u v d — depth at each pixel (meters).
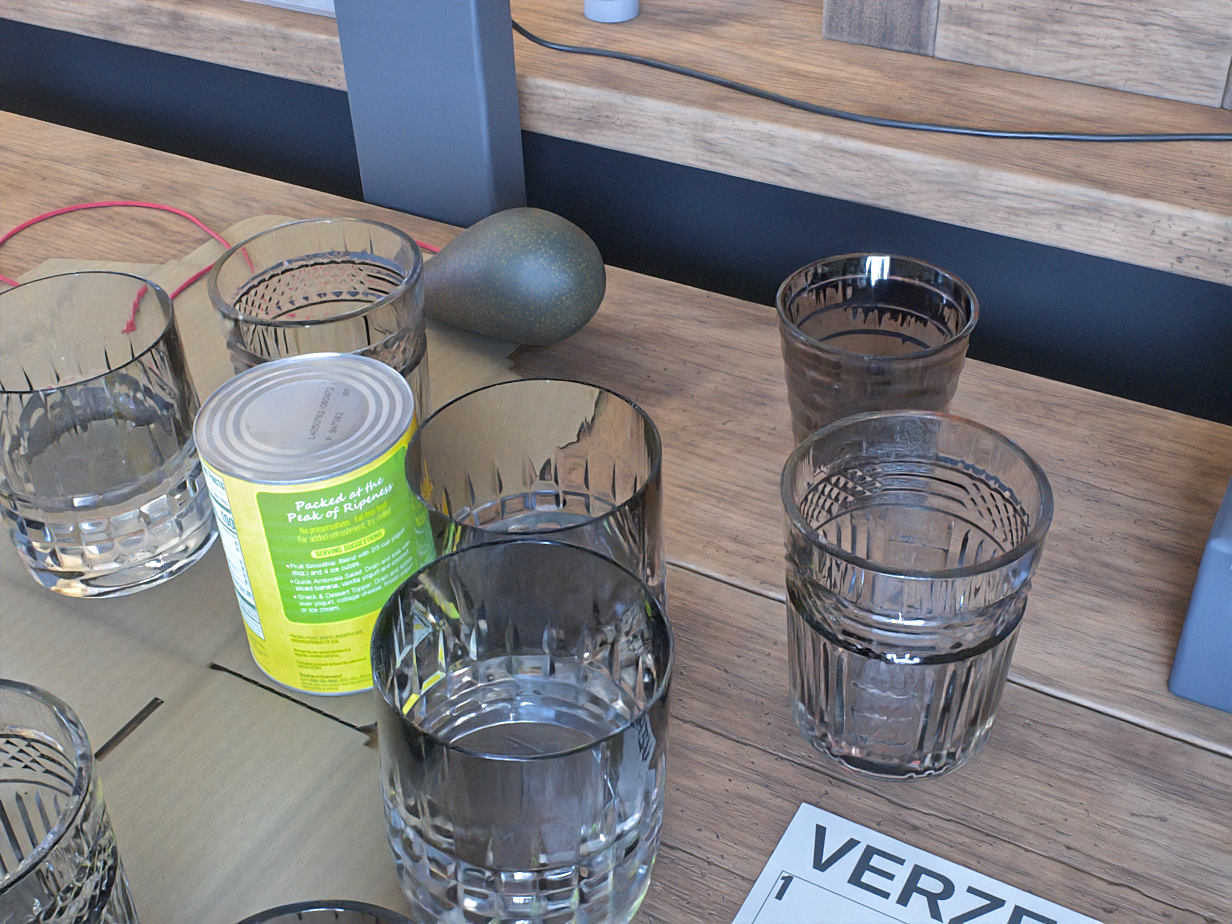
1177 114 0.769
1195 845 0.475
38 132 0.949
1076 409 0.666
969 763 0.506
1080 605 0.565
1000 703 0.527
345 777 0.508
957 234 0.777
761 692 0.536
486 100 0.778
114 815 0.498
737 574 0.587
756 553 0.597
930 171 0.744
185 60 1.002
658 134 0.816
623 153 0.858
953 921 0.456
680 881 0.472
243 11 0.941
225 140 1.027
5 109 1.136
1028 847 0.477
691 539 0.605
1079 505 0.613
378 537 0.504
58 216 0.855
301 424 0.502
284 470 0.482
